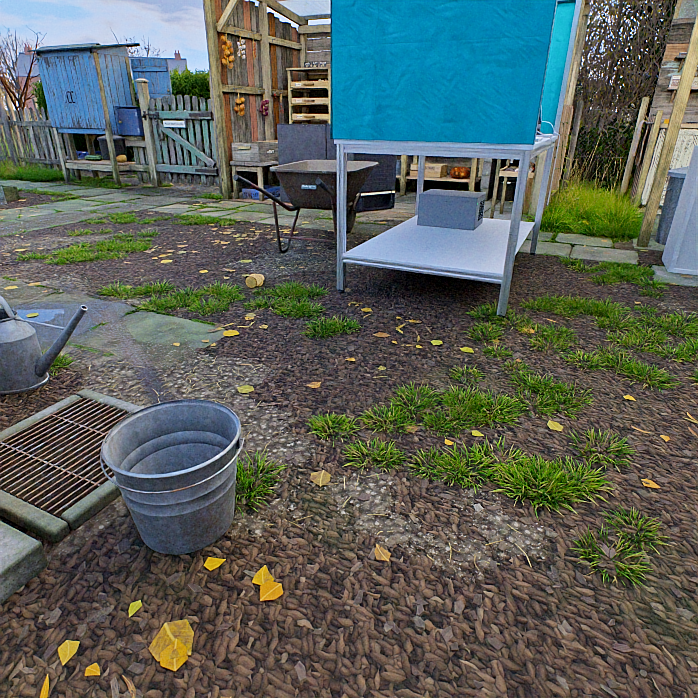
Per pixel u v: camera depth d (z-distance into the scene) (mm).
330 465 1412
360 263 2668
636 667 899
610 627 969
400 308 2580
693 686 869
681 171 3703
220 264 3314
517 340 2221
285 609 998
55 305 2569
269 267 3258
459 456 1454
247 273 3130
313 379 1874
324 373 1918
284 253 3594
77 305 2571
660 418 1650
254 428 1575
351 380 1869
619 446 1489
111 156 6689
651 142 4818
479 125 2142
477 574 1079
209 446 1275
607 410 1692
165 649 917
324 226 4463
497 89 2058
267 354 2067
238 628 960
